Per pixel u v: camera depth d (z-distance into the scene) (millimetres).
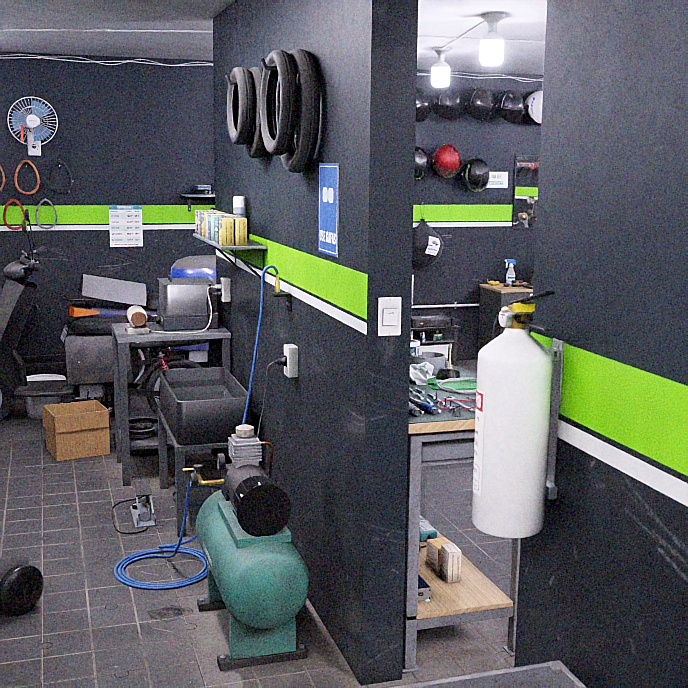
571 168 1700
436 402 3197
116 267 7190
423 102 7453
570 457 1748
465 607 3174
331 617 3357
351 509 3069
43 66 6783
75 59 6837
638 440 1542
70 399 5725
